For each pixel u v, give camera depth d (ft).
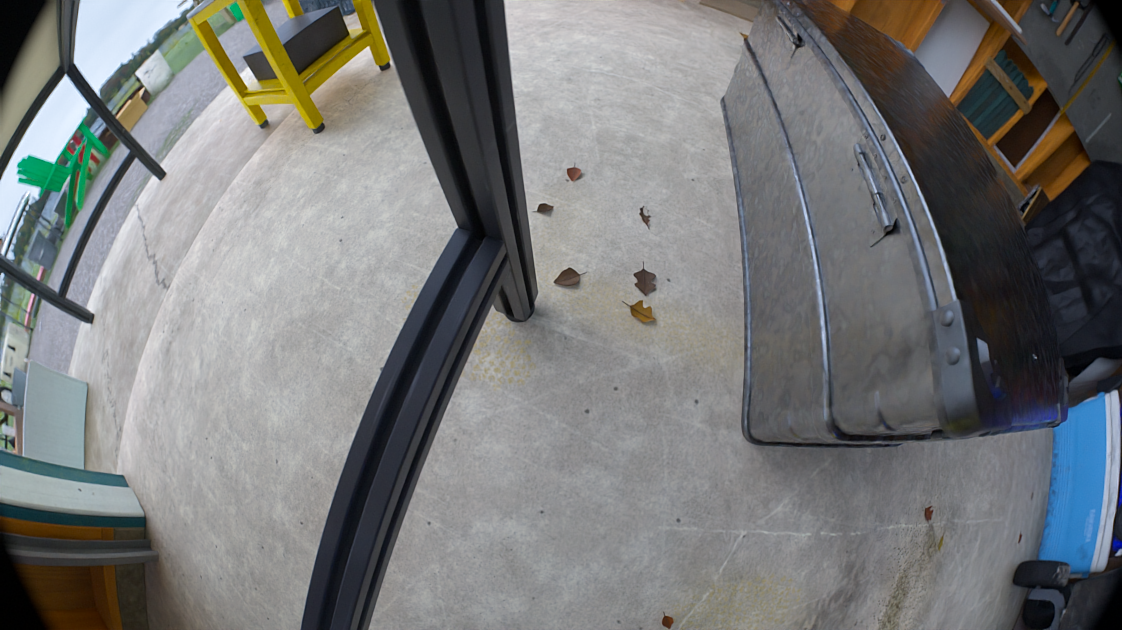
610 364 1.547
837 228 0.953
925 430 0.676
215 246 1.744
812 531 1.251
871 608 1.019
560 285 1.677
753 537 1.261
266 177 1.974
